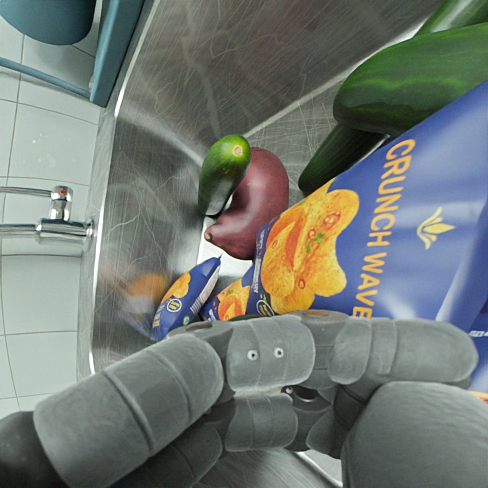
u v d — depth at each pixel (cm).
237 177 5.8
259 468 11.6
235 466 12.3
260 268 8.1
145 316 25.2
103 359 25.9
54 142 13.1
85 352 27.7
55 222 16.7
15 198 17.0
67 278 28.2
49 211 16.3
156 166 13.3
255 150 5.7
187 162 13.2
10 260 22.5
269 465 11.6
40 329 30.9
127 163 12.5
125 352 26.9
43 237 17.5
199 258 22.2
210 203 12.1
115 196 15.0
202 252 21.5
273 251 6.3
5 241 20.4
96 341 24.8
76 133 13.0
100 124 11.5
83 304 26.6
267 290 7.8
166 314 18.1
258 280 8.6
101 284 20.8
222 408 5.5
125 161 12.3
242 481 10.8
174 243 20.3
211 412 5.5
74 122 11.6
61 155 15.0
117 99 6.6
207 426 5.1
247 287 12.7
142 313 24.8
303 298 5.2
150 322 26.0
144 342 27.4
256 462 12.2
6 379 32.7
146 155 12.1
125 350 26.8
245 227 10.0
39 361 34.0
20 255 22.8
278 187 6.3
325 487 7.7
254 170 6.5
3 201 16.5
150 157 12.3
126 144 10.8
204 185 8.7
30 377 34.8
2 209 17.2
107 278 20.6
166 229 18.9
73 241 19.4
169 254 21.1
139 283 22.3
